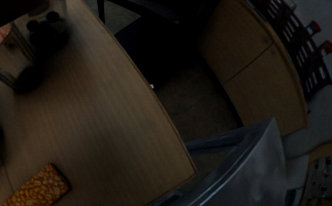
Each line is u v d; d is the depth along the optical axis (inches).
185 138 42.61
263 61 21.23
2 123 7.45
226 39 30.07
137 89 7.77
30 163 6.97
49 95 7.76
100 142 7.18
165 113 7.46
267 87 23.62
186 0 22.83
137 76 7.94
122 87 7.80
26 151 7.10
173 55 26.09
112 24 52.99
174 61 39.71
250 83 29.57
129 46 41.07
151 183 6.73
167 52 26.55
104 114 7.48
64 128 7.35
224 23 27.00
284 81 15.94
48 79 7.99
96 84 7.85
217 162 40.71
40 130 7.34
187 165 6.88
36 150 7.11
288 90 15.30
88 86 7.83
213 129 43.09
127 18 53.94
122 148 7.11
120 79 7.91
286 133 19.75
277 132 5.66
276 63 16.56
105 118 7.44
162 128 7.30
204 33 36.70
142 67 39.31
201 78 47.24
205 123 43.56
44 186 6.17
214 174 6.80
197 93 45.88
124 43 41.36
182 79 47.01
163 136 7.21
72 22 9.07
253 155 5.45
